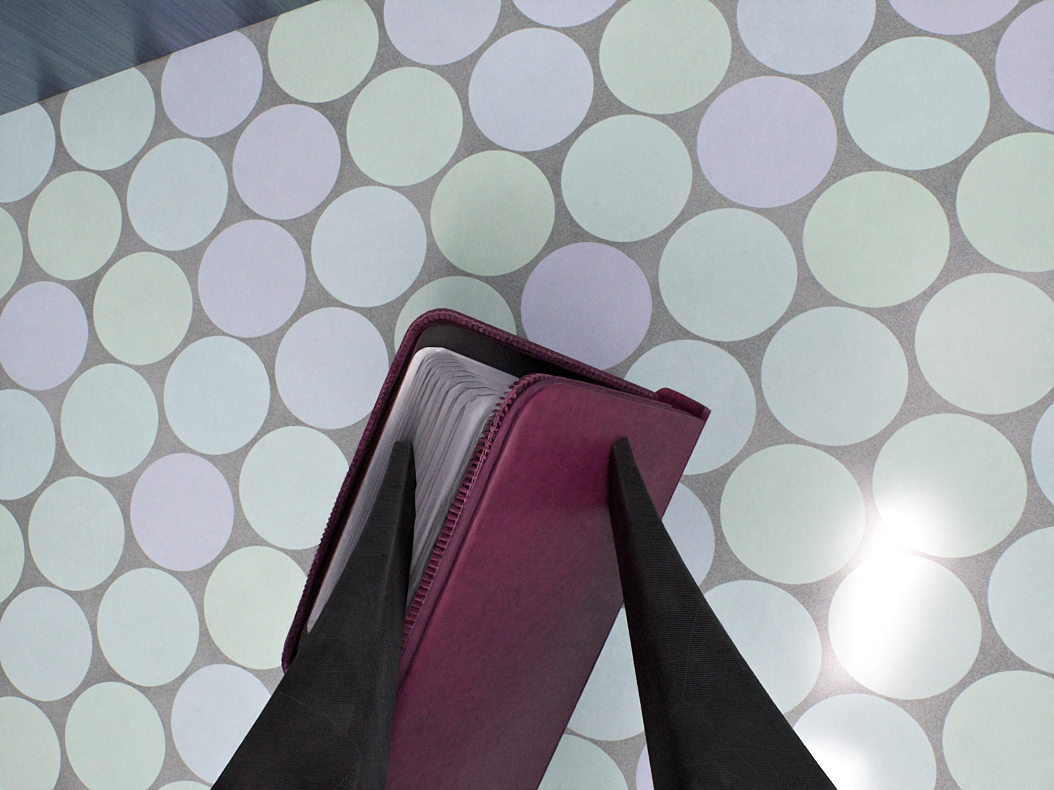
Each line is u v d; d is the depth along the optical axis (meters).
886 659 0.338
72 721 0.418
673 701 0.120
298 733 0.116
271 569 0.399
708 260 0.363
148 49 0.420
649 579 0.141
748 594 0.352
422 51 0.398
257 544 0.402
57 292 0.435
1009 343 0.335
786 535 0.350
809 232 0.355
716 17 0.369
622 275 0.371
